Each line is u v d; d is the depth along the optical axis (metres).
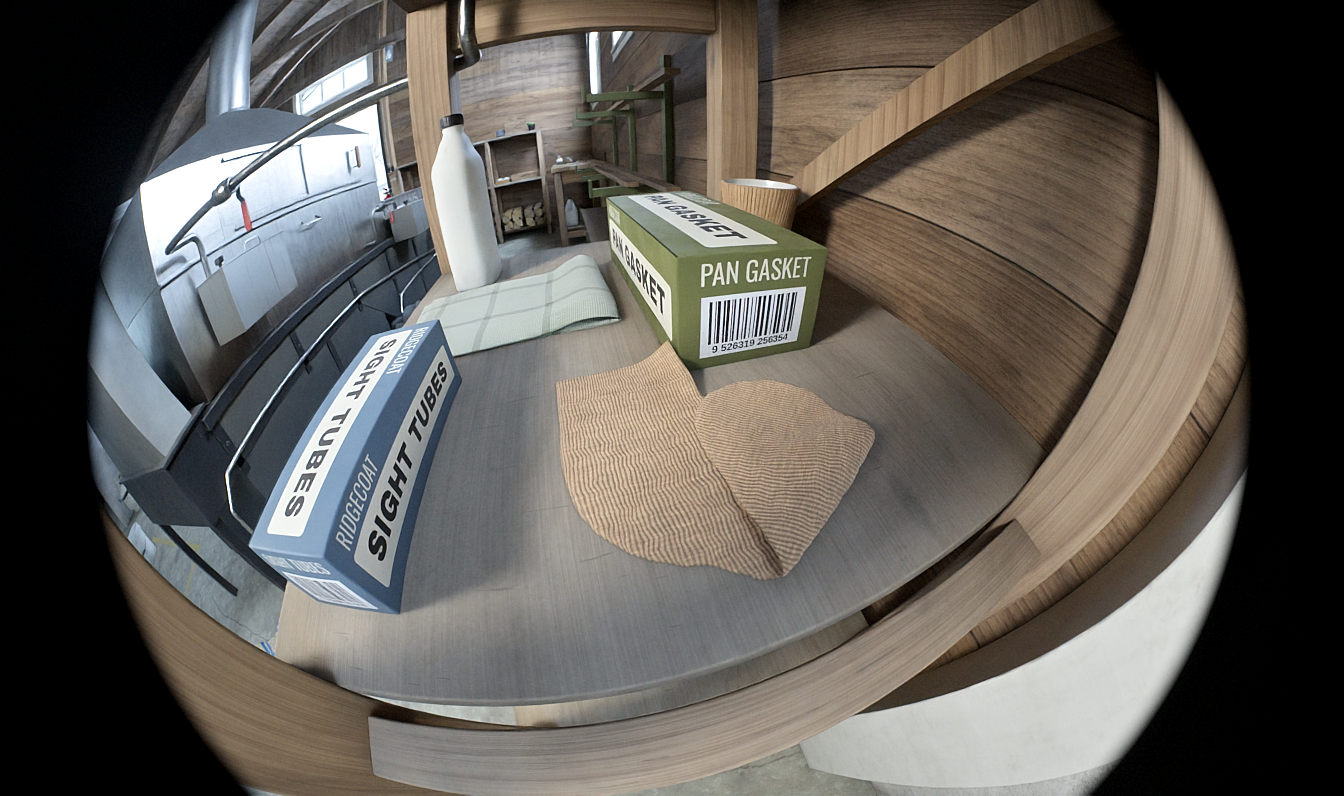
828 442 0.190
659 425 0.227
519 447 0.217
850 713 0.106
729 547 0.160
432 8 0.234
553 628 0.131
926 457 0.197
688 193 0.442
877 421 0.226
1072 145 0.107
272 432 0.691
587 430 0.224
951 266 0.297
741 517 0.173
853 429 0.197
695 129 0.866
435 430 0.215
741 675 0.413
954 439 0.207
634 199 0.410
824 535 0.164
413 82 0.310
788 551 0.145
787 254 0.236
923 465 0.193
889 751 0.253
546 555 0.160
